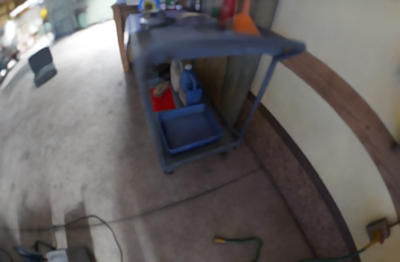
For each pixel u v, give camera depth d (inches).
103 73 69.37
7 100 51.49
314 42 18.86
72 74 69.18
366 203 13.50
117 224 29.05
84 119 48.54
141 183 37.02
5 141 33.33
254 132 43.57
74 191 31.72
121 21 49.60
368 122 13.52
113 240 26.19
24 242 14.18
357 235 13.66
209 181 39.37
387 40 6.52
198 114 43.76
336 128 19.72
